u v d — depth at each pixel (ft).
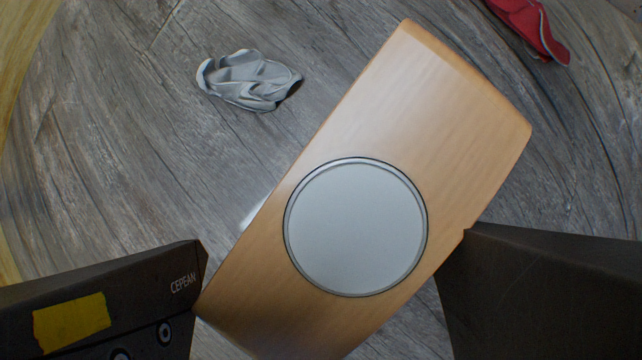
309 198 0.215
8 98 0.792
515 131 0.187
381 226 0.209
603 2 0.382
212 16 0.633
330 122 0.211
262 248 0.230
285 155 0.641
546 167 0.538
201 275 0.307
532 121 0.534
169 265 0.242
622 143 0.457
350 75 0.599
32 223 0.888
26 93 0.829
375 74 0.202
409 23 0.194
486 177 0.195
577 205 0.525
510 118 0.186
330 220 0.214
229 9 0.624
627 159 0.456
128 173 0.722
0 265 0.877
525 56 0.515
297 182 0.220
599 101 0.469
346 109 0.208
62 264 0.854
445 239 0.206
